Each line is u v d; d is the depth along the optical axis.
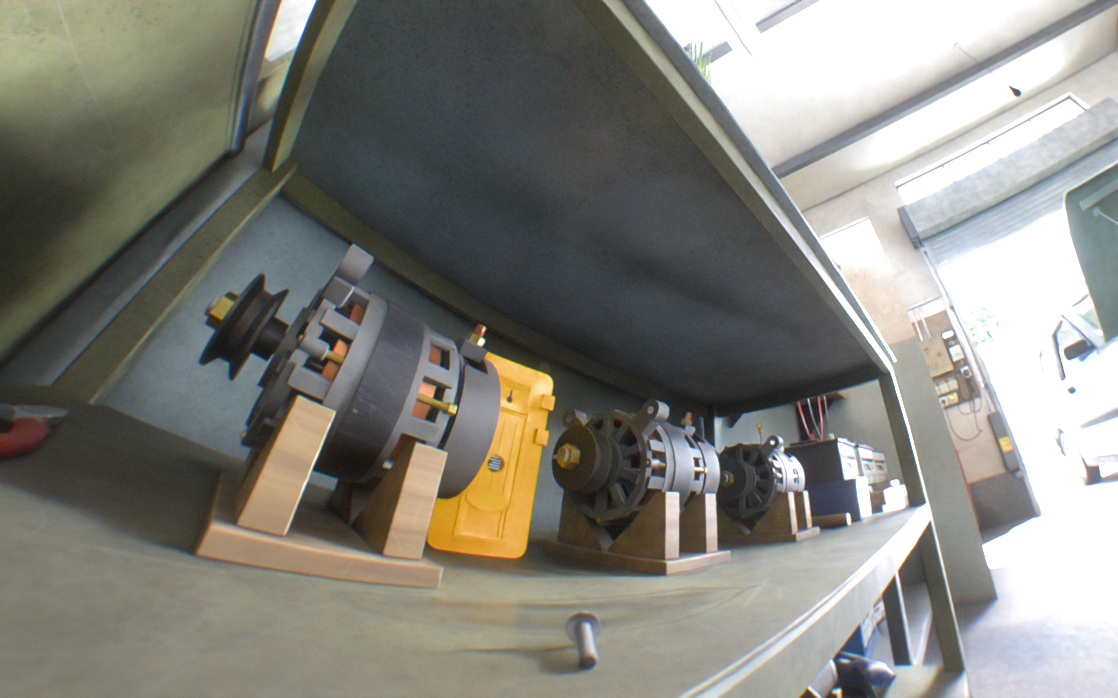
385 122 0.359
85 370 0.117
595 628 0.087
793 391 0.944
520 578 0.159
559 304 0.610
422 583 0.103
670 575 0.214
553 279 0.556
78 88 0.087
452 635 0.069
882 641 0.516
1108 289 1.456
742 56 2.006
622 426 0.342
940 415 1.326
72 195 0.107
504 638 0.076
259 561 0.062
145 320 0.175
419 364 0.188
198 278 0.240
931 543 0.490
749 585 0.176
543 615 0.105
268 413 0.111
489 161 0.399
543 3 0.287
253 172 0.364
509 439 0.284
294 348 0.145
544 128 0.371
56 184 0.092
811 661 0.093
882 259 2.062
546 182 0.421
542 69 0.328
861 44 3.637
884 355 0.801
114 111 0.119
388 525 0.115
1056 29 3.185
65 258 0.115
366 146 0.380
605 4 0.254
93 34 0.083
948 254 3.490
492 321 0.612
